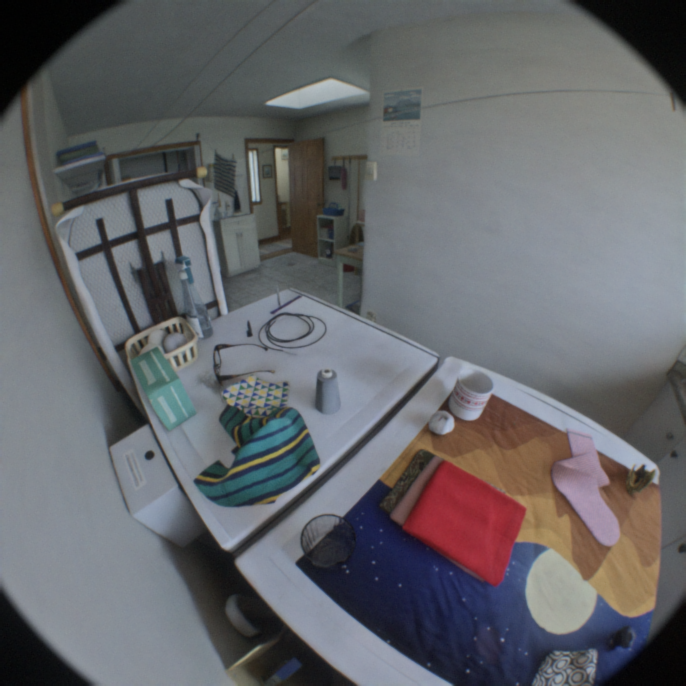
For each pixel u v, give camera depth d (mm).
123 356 712
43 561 97
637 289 792
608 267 865
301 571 305
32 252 356
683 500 390
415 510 353
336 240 3849
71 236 440
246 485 404
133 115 1659
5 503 92
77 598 103
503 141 930
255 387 609
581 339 1098
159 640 153
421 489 392
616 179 661
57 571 105
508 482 410
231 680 178
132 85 1055
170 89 1377
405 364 696
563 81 574
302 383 632
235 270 3769
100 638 89
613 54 335
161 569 309
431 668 187
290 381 636
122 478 399
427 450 478
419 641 220
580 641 160
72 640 63
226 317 886
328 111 2958
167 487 404
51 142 636
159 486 403
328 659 206
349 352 734
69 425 311
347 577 299
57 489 185
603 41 323
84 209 436
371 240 1777
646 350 841
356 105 2643
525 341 1344
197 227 724
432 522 337
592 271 931
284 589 282
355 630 238
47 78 398
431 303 1689
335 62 1387
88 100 950
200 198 687
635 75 330
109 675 62
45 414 242
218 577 555
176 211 646
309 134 3459
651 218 618
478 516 345
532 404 567
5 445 127
